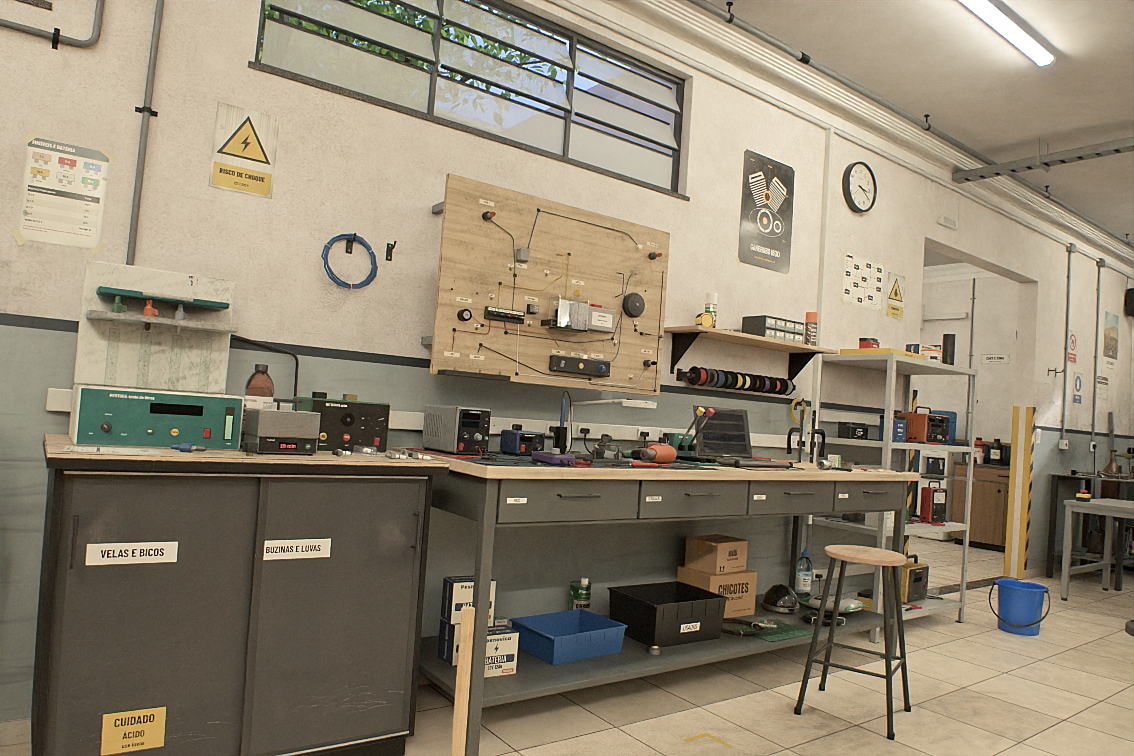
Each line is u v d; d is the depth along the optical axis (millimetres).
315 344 2595
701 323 3472
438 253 2865
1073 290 6415
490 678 2428
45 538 1944
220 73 2398
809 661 2817
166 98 2306
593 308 2938
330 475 2065
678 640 2940
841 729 2683
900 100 4278
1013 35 3394
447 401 2895
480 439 2610
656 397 3530
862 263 4501
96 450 1746
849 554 2791
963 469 7599
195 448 1905
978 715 2889
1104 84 3845
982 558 6826
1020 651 3823
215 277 2401
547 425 3116
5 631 2075
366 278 2663
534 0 3106
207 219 2384
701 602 2995
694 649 2896
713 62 3723
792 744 2530
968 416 8012
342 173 2642
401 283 2779
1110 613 4824
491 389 3008
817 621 2830
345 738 2097
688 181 3638
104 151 2208
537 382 2837
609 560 3375
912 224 4837
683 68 3613
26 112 2091
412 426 2773
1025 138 4646
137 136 2261
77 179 2168
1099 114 4203
